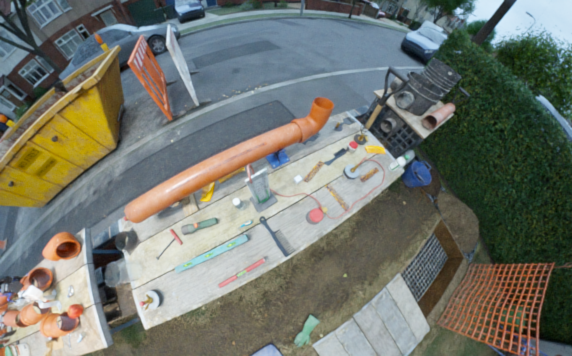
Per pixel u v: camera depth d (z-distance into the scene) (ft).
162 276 1.817
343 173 2.620
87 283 1.275
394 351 2.784
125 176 4.766
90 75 4.170
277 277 3.767
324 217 2.309
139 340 2.619
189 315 3.151
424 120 2.631
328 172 2.637
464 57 2.460
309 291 3.635
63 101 2.277
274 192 2.446
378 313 3.325
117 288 2.309
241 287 3.614
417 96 2.436
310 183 2.535
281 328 3.207
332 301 3.524
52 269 1.197
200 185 1.891
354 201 2.433
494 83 2.091
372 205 4.668
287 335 3.131
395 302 3.435
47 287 1.004
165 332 2.873
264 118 6.073
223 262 1.984
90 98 2.975
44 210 3.727
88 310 1.116
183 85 7.299
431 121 2.754
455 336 2.677
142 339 2.629
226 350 2.868
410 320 3.152
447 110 2.539
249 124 5.903
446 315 3.061
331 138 2.971
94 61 3.834
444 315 3.074
